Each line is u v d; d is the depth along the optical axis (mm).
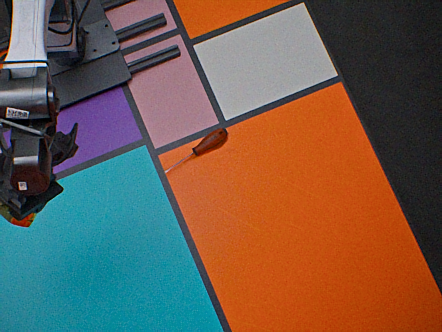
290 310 1925
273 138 2006
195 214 1967
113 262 1943
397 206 1976
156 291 1931
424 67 2921
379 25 2950
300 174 1989
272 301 1929
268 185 1983
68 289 1930
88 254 1946
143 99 2022
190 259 1946
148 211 1968
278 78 2036
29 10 1509
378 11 2961
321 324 1919
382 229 1965
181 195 1976
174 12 2067
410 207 2822
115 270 1939
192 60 2043
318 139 2007
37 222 1960
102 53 2006
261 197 1977
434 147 2864
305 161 1995
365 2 2967
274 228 1963
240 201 1975
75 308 1921
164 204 1971
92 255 1946
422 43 2939
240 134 2007
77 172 1985
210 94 2026
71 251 1947
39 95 1430
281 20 2066
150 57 2022
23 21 1499
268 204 1974
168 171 1987
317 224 1966
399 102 2895
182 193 1977
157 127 2009
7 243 1949
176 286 1933
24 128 1445
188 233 1958
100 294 1928
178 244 1953
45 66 1453
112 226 1960
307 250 1953
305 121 2015
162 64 2040
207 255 1948
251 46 2052
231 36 2056
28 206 1548
